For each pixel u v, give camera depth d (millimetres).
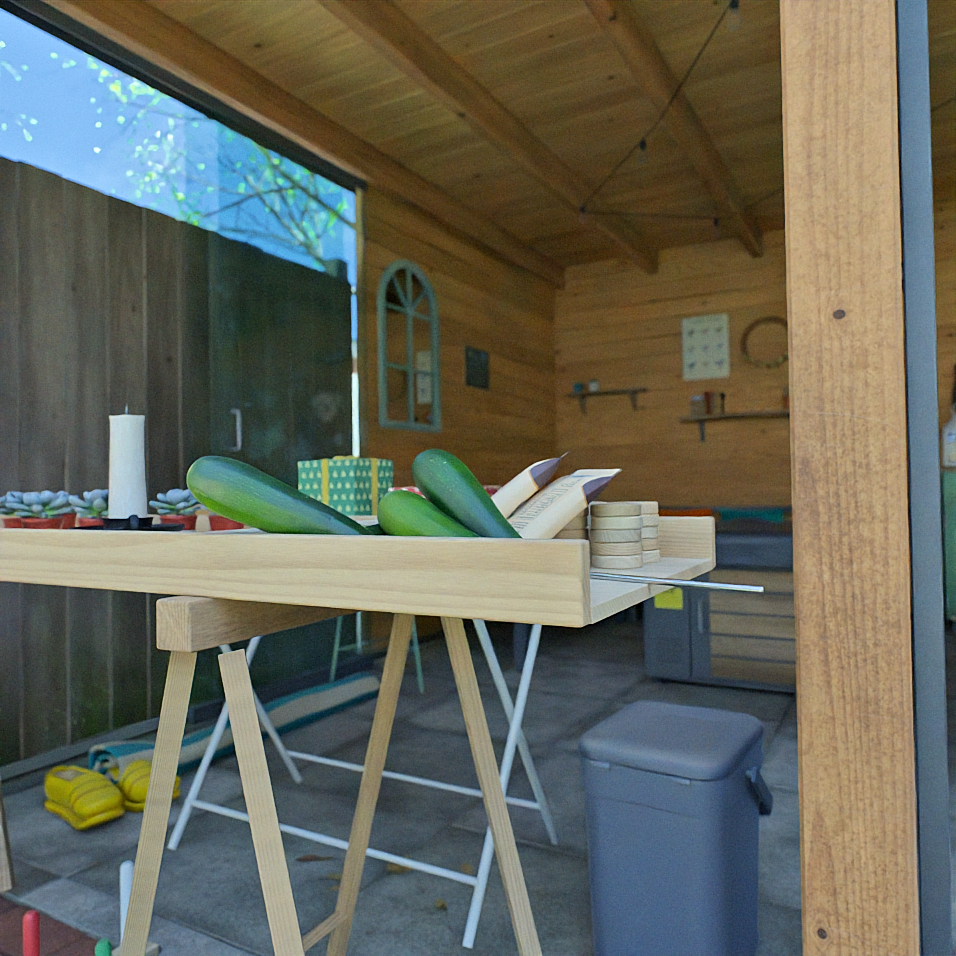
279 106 3027
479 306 4621
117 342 2532
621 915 1207
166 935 1390
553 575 509
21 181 2266
